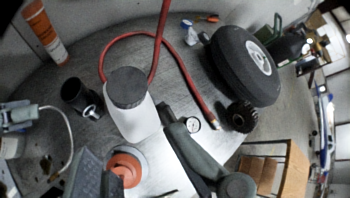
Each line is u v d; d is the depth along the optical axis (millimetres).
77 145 233
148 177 292
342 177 4886
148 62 348
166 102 348
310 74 6774
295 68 5199
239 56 326
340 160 5375
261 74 347
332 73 4472
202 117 384
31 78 167
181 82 378
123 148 277
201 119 381
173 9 417
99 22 263
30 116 65
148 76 316
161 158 315
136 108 121
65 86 144
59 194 157
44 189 149
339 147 5592
